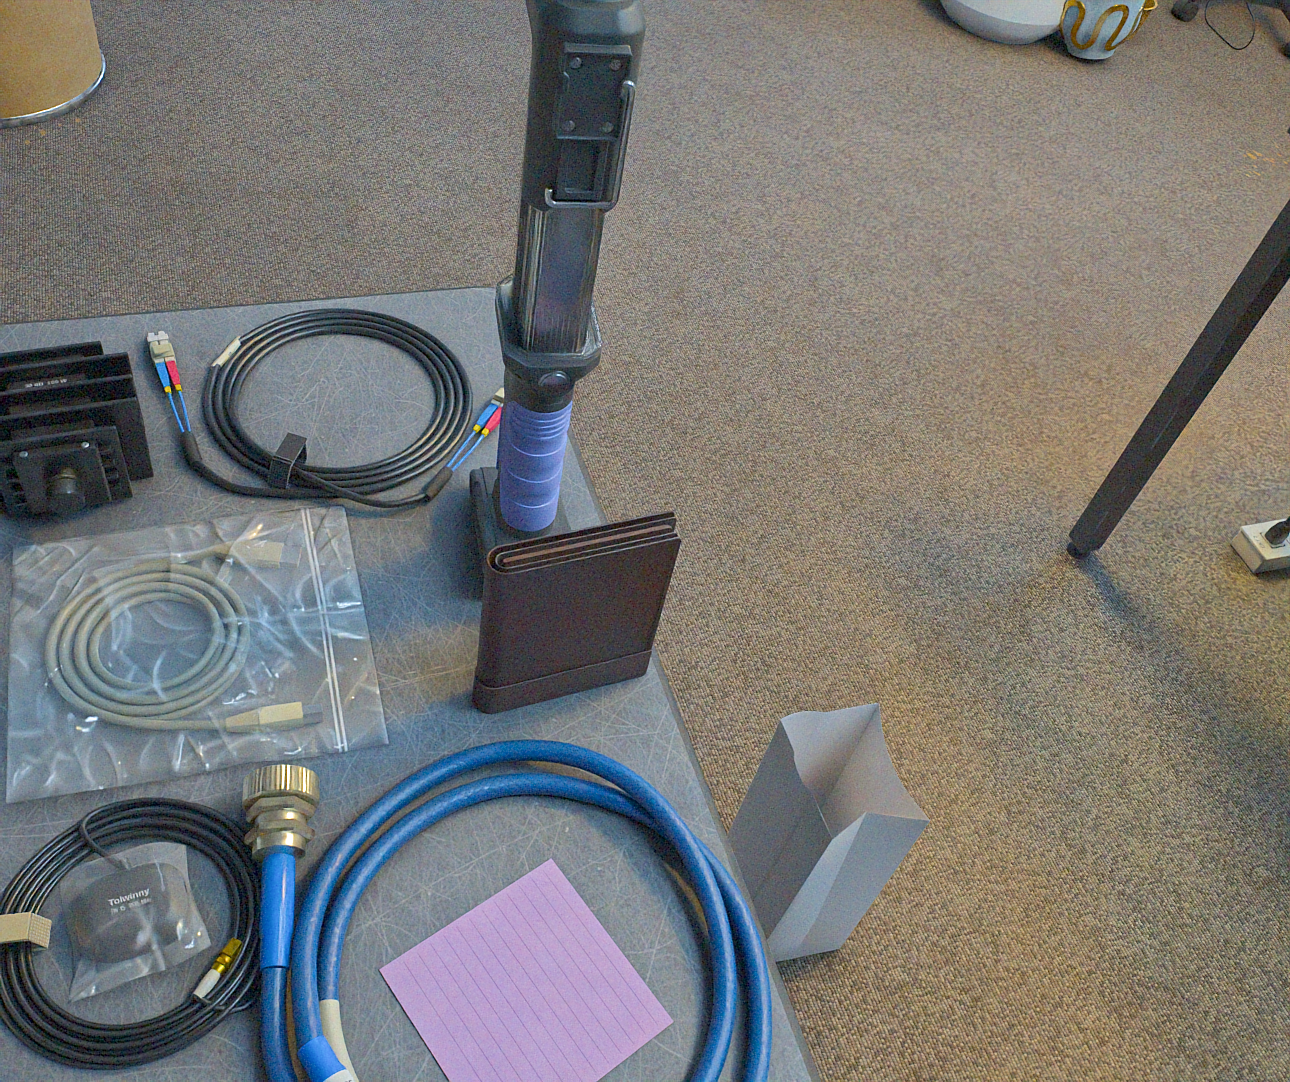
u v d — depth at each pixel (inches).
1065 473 81.58
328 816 22.79
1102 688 70.00
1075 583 75.11
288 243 85.39
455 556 27.27
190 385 29.51
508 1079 20.20
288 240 85.61
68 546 25.91
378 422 29.63
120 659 24.32
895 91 112.56
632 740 24.83
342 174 91.63
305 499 27.71
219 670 24.13
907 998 56.31
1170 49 127.08
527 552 21.83
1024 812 63.80
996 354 88.96
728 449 78.35
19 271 79.50
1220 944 60.47
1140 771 66.60
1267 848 64.55
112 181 87.03
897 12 123.39
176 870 21.30
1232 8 136.40
